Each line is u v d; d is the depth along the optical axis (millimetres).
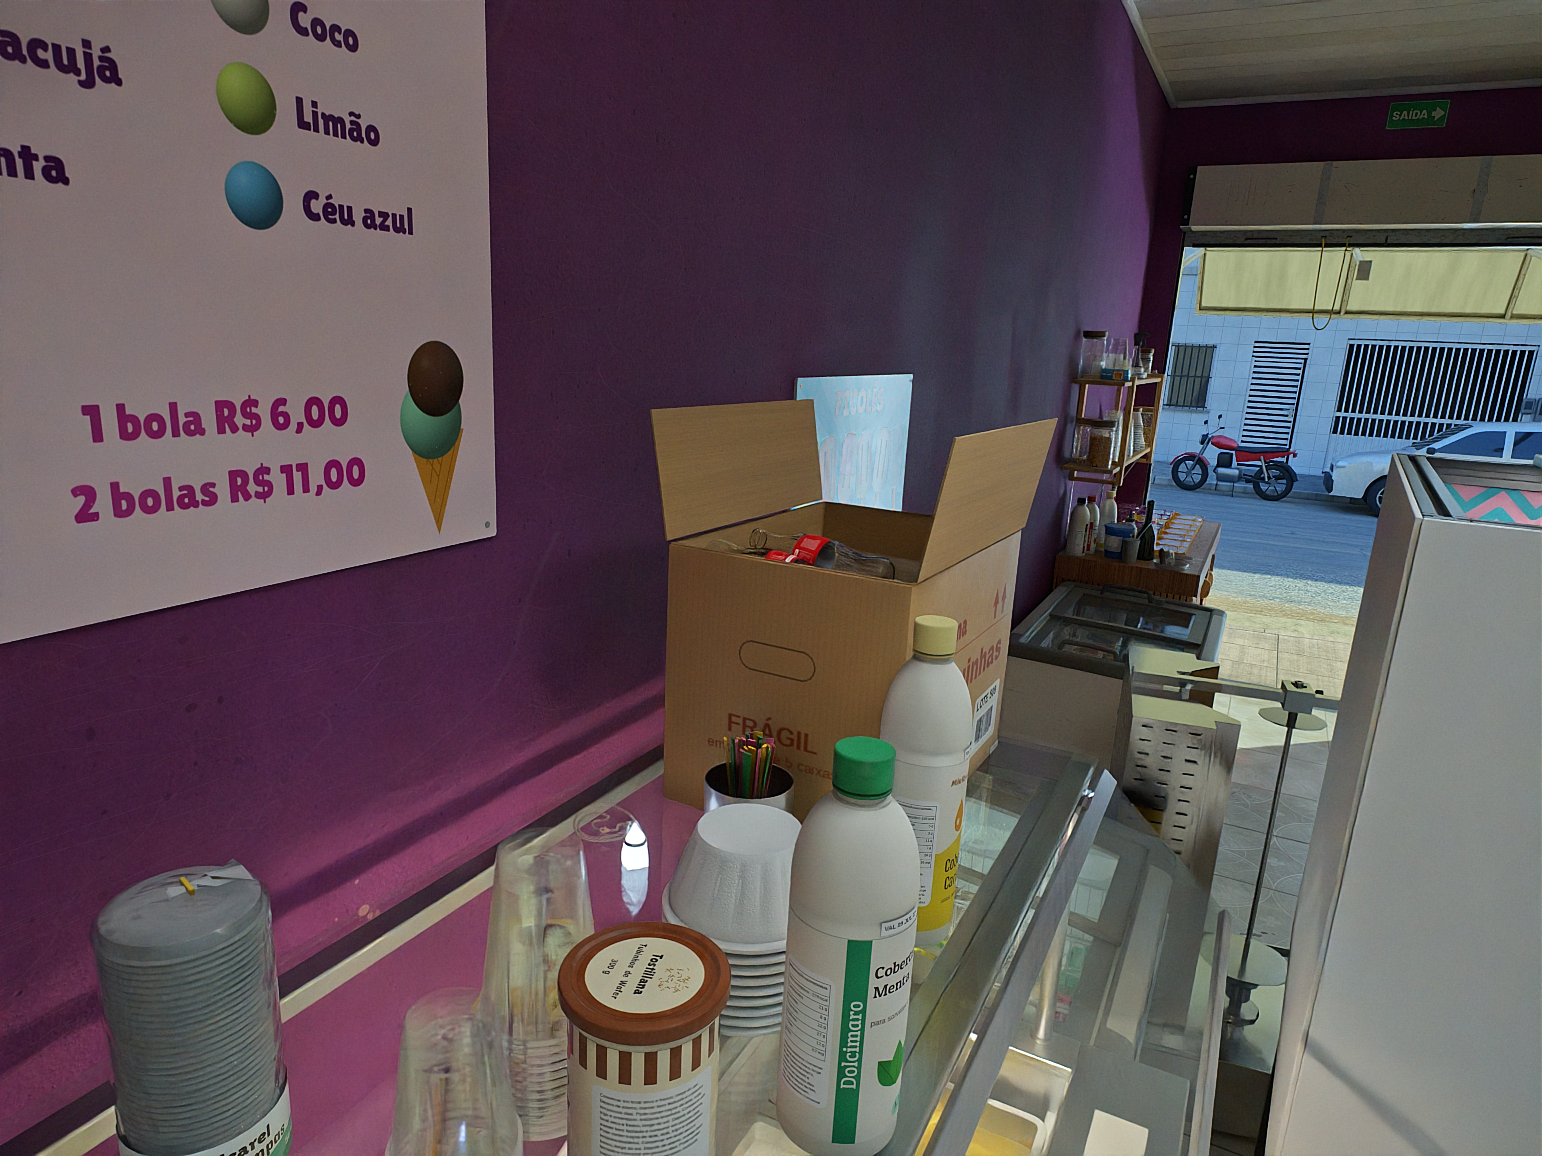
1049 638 3591
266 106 766
